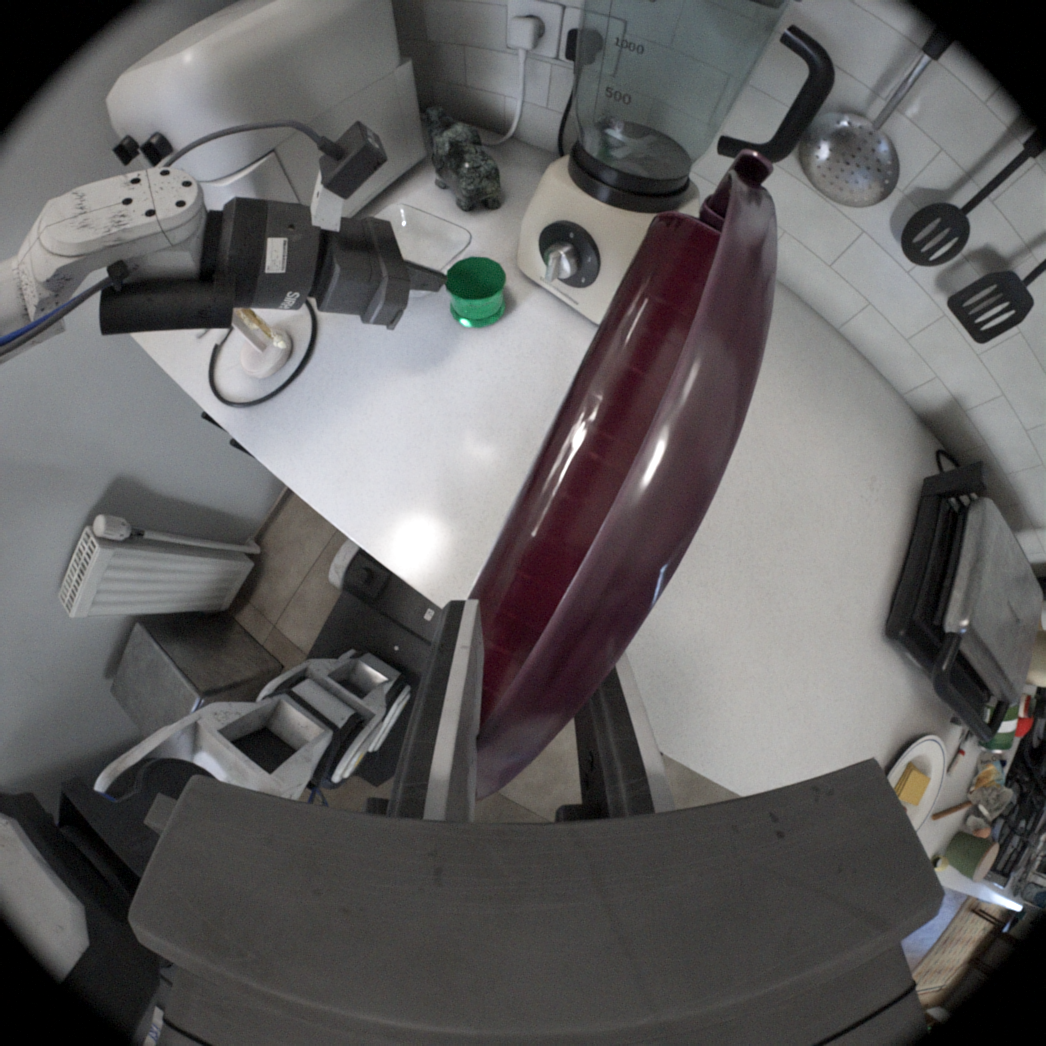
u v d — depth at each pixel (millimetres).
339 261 245
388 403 387
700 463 56
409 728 61
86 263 112
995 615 265
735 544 383
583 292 368
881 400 423
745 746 354
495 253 419
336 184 187
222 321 206
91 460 498
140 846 161
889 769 352
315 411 383
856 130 179
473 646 85
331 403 385
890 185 203
